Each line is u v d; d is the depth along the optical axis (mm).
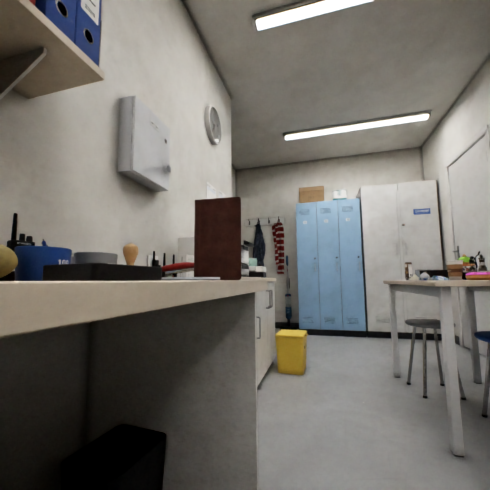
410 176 4092
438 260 3454
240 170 4848
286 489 1006
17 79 690
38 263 365
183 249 1592
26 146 853
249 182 4781
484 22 2108
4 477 753
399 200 3642
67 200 986
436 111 3226
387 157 4205
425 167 3958
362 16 2051
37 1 634
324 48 2331
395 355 2154
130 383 975
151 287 284
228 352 889
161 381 943
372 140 3884
